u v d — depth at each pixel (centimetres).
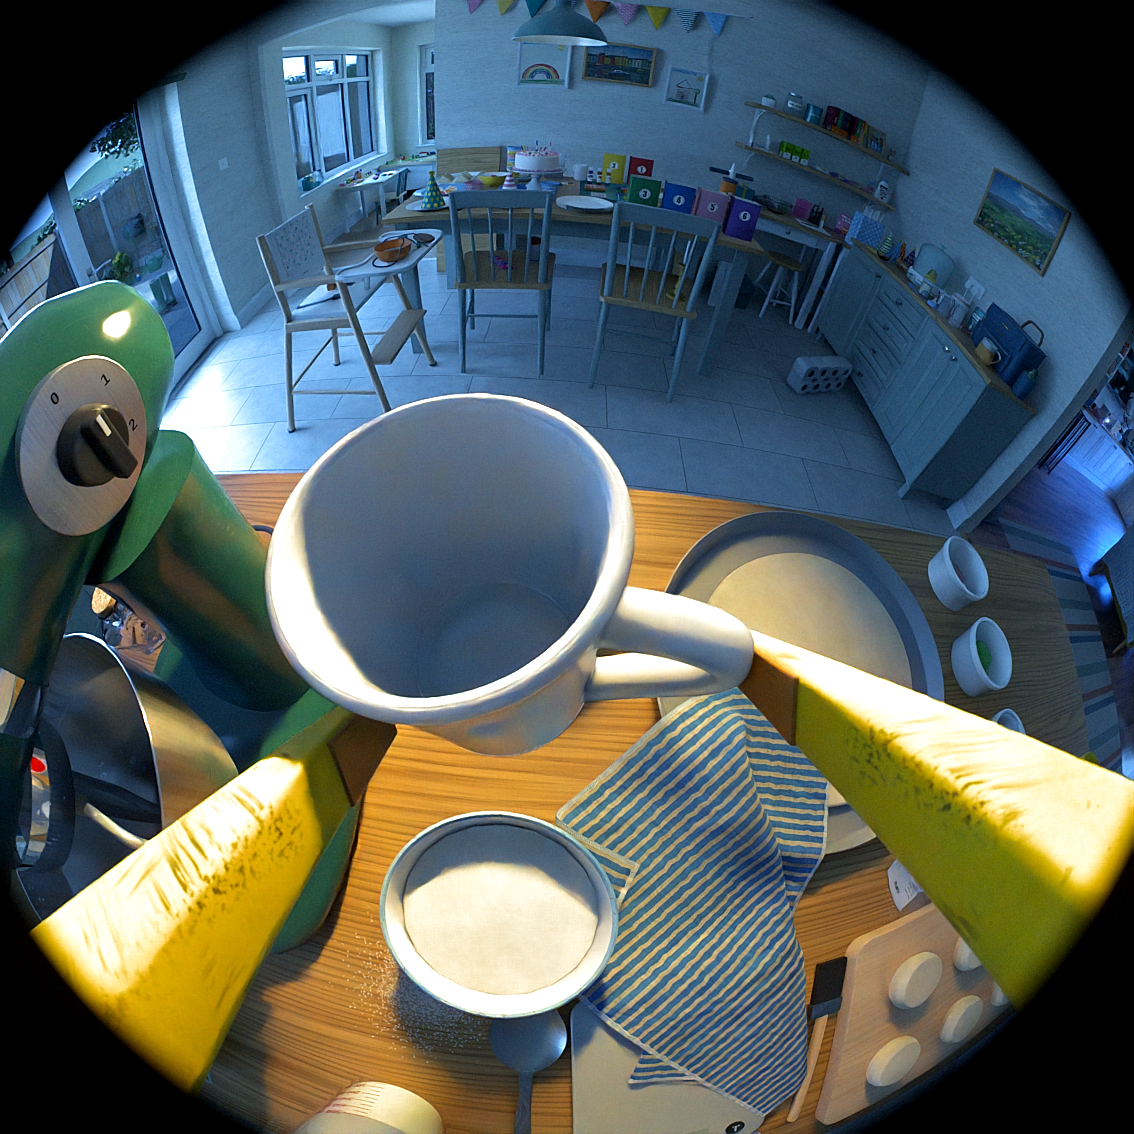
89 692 19.2
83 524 10.5
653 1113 16.1
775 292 262.5
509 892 24.8
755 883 27.8
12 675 6.9
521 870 25.6
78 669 17.7
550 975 21.9
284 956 22.7
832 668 7.5
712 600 40.0
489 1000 20.2
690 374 205.8
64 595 10.4
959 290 140.2
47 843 7.4
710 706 34.4
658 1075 18.3
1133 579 123.0
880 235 173.1
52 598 9.5
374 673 10.7
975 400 118.7
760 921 26.5
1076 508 217.9
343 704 6.9
